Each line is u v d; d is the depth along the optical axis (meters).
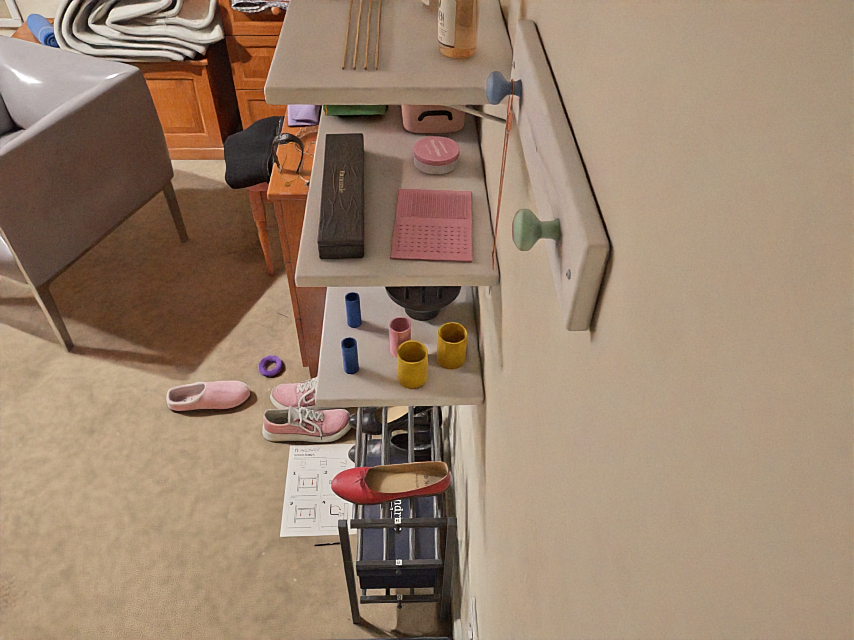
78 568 1.800
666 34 0.325
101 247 2.722
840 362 0.197
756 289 0.244
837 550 0.199
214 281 2.590
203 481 1.986
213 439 2.089
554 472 0.579
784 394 0.226
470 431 1.335
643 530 0.362
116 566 1.805
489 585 1.047
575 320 0.452
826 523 0.204
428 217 0.970
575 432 0.506
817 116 0.207
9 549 1.834
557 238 0.475
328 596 1.756
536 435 0.658
